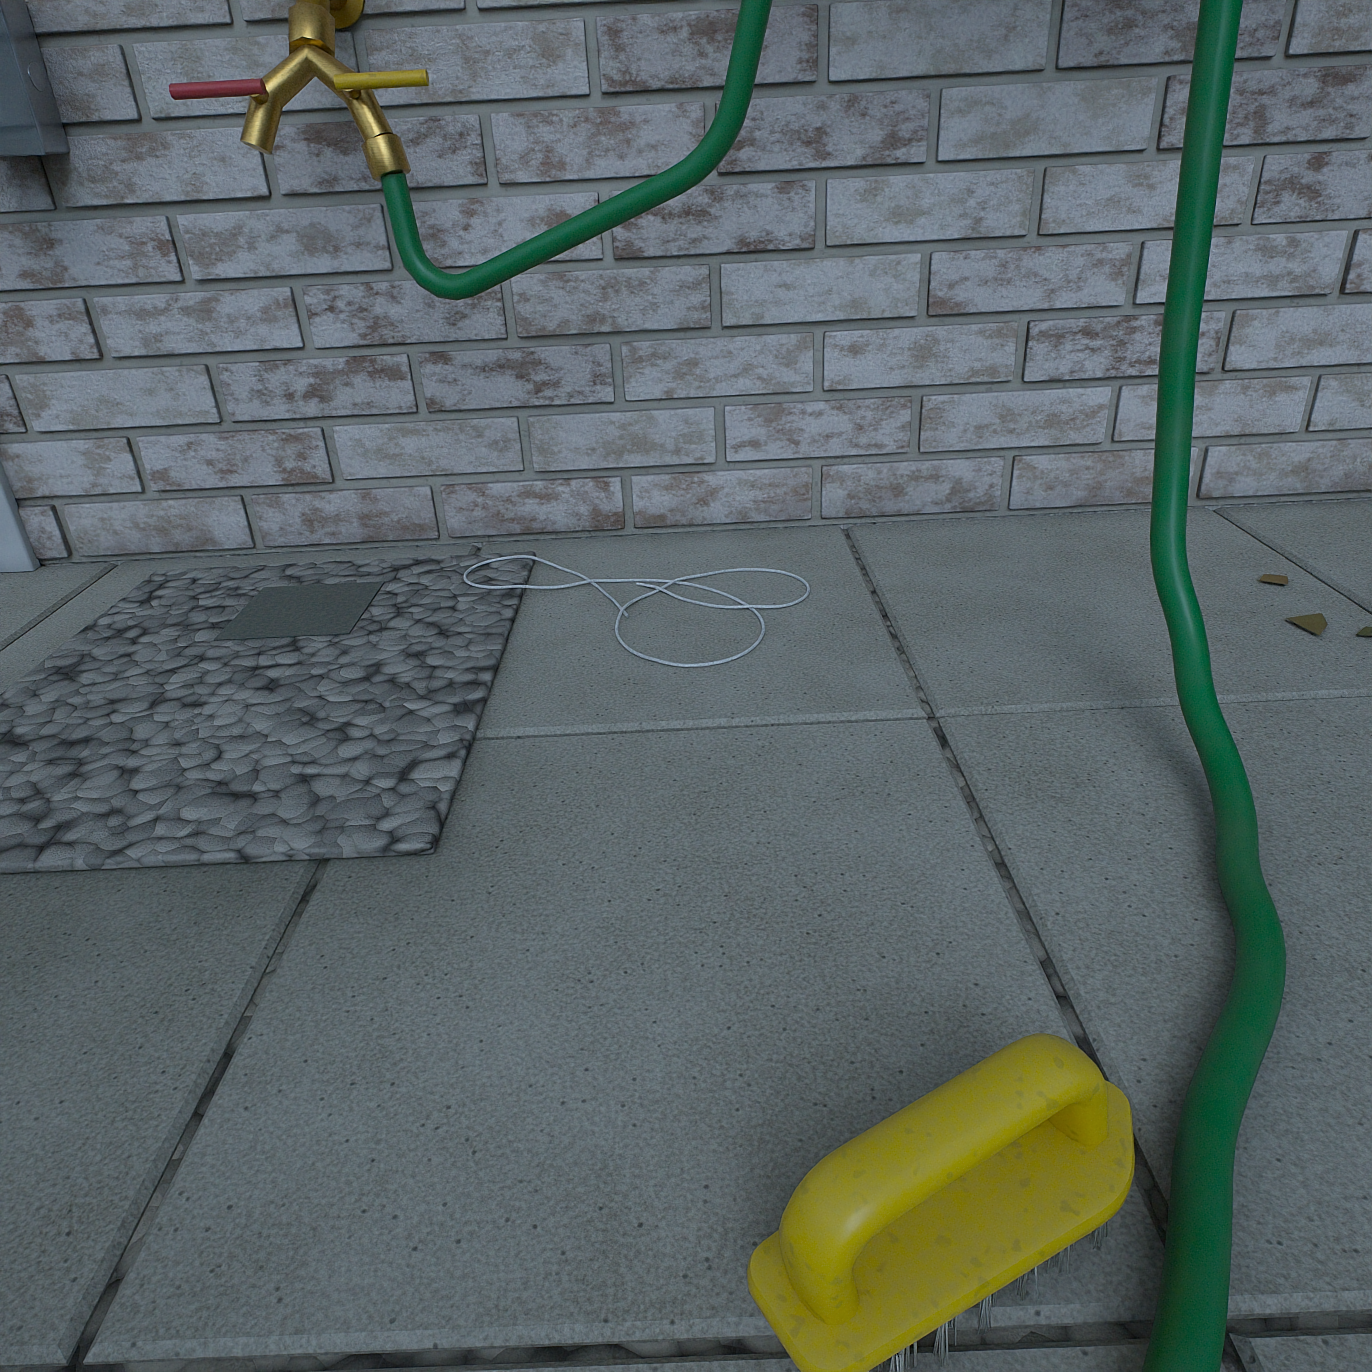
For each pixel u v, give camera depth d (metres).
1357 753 0.636
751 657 0.802
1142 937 0.500
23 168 0.903
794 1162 0.399
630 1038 0.460
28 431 1.019
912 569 0.953
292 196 0.920
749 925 0.524
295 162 0.901
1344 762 0.628
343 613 0.898
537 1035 0.464
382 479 1.047
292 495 1.047
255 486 1.049
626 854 0.582
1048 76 0.882
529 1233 0.378
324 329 0.970
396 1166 0.407
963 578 0.927
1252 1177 0.383
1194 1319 0.319
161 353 0.978
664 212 0.924
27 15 0.841
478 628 0.858
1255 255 0.945
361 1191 0.397
